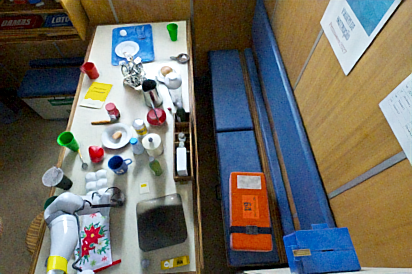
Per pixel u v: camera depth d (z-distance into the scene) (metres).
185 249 1.037
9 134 2.222
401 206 0.622
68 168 1.235
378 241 0.713
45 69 2.013
